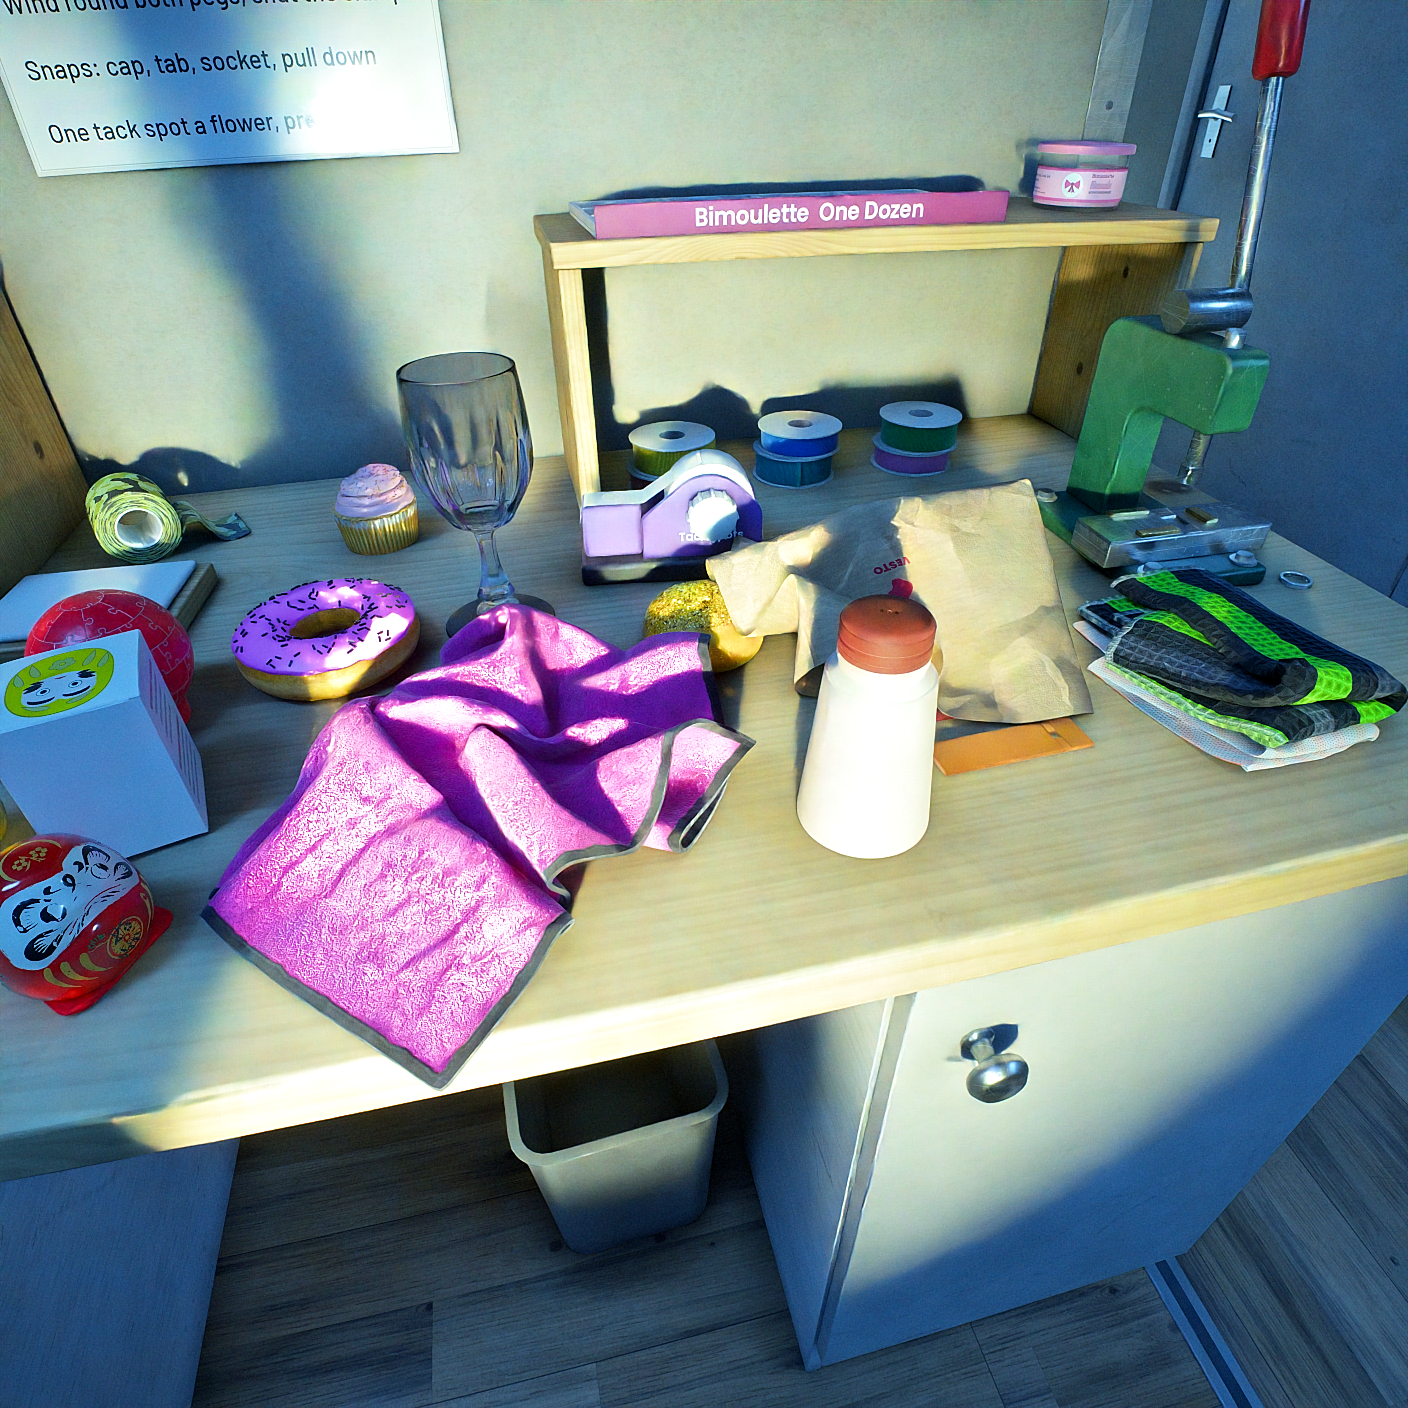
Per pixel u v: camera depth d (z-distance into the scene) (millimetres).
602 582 576
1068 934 353
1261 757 412
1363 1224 941
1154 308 678
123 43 546
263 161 603
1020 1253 707
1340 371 1773
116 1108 284
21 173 576
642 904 354
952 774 417
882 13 640
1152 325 551
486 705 408
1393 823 385
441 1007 311
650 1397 829
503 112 624
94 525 585
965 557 470
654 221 546
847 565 487
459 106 616
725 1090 804
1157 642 471
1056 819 391
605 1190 834
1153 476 729
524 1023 310
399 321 692
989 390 850
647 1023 320
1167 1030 508
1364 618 534
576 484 672
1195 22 1972
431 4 573
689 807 390
